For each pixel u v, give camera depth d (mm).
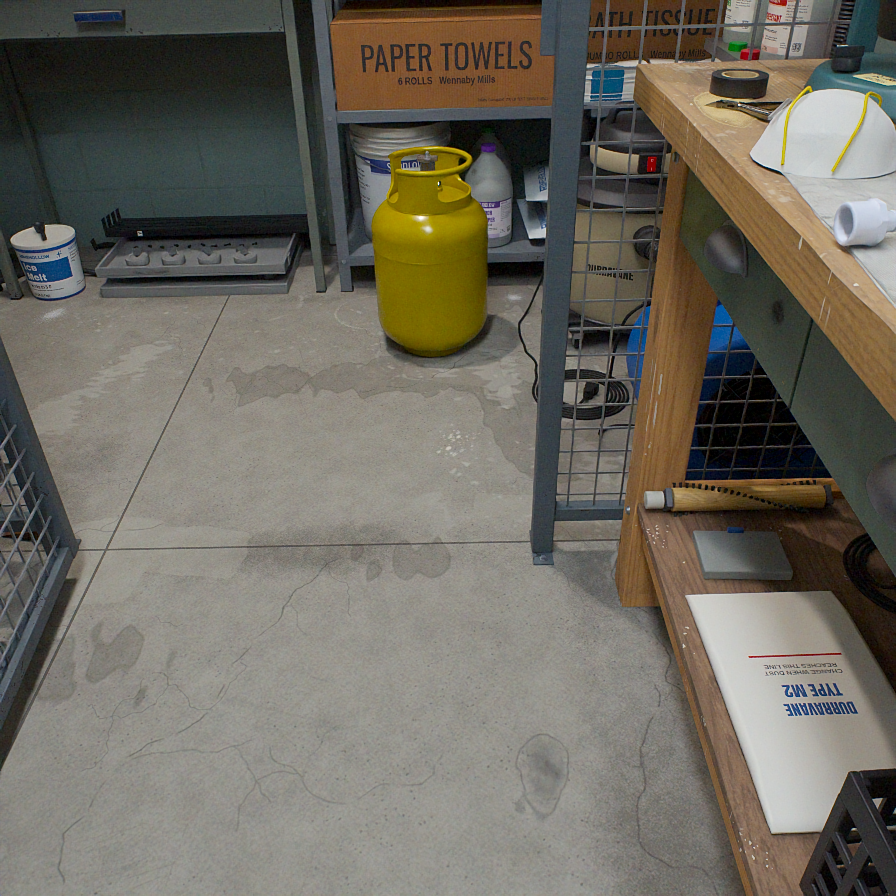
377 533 1702
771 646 1084
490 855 1146
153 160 2867
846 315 530
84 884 1127
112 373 2271
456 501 1781
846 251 567
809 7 1771
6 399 1364
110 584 1599
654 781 1231
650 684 1375
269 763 1272
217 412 2095
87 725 1336
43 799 1231
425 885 1114
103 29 2224
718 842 1153
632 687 1371
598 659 1421
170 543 1692
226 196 2940
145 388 2201
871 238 553
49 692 1392
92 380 2242
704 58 2437
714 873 1118
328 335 2423
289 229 2811
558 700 1354
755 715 998
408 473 1867
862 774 741
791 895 851
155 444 1985
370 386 2181
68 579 1613
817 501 1320
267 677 1407
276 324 2490
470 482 1834
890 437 583
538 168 2723
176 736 1315
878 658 1097
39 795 1237
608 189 2067
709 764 1062
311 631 1489
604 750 1276
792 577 1224
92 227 3004
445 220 2049
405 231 2051
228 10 2199
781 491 1323
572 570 1600
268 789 1236
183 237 2885
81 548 1686
